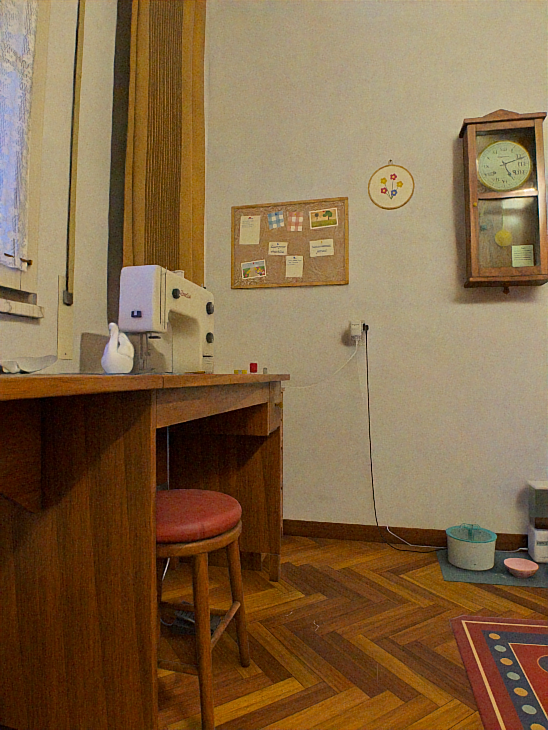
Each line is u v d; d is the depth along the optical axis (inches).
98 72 54.62
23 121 42.12
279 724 37.39
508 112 74.39
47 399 31.03
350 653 47.58
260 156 87.54
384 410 80.94
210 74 90.49
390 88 82.03
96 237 54.87
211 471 67.72
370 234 82.28
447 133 79.51
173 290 47.43
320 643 49.50
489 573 66.44
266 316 86.44
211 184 89.76
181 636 50.73
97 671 29.67
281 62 87.05
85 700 29.85
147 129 54.26
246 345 87.21
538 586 61.74
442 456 78.44
